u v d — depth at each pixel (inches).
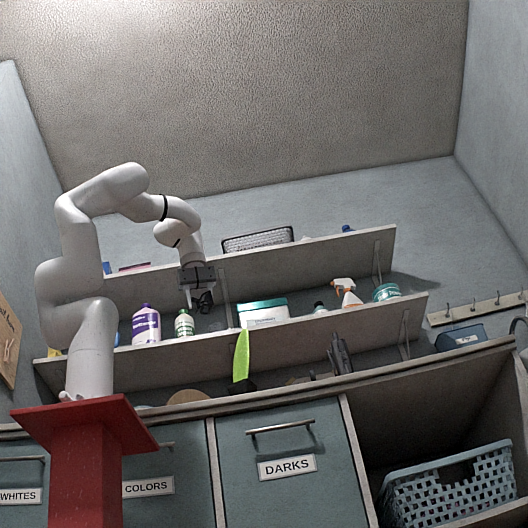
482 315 78.58
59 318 44.65
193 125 98.60
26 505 45.42
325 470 43.77
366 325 74.04
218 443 47.53
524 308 77.57
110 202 48.55
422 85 95.08
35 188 89.72
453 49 89.68
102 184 47.94
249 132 100.54
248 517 41.99
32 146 91.21
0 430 50.71
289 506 42.05
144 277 84.14
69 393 39.08
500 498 40.65
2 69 83.20
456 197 98.15
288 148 103.67
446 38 88.08
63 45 85.23
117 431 37.84
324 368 78.01
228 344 74.05
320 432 46.46
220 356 75.90
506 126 81.83
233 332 72.54
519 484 46.26
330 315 71.67
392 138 103.40
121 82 91.24
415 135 103.15
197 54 88.74
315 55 90.12
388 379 48.26
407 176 104.72
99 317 43.70
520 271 82.84
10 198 77.54
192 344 73.37
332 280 88.28
